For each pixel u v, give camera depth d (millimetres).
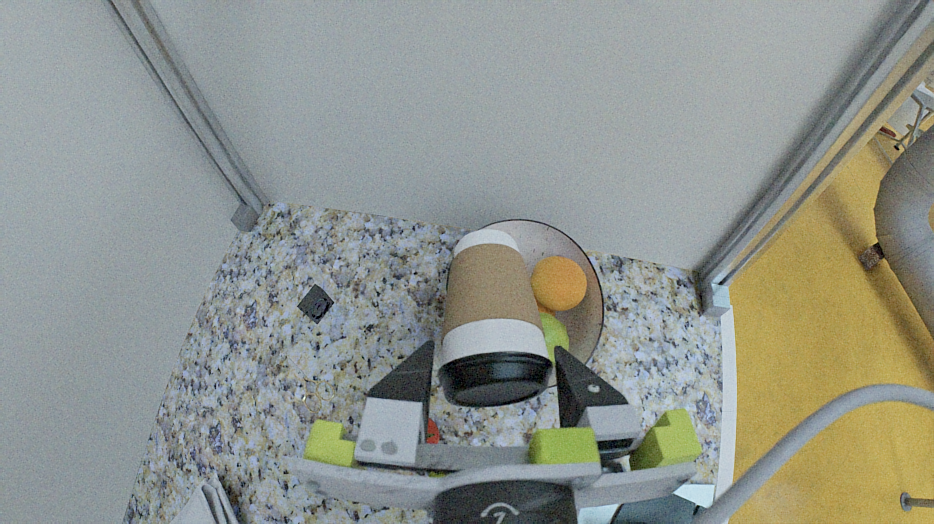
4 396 199
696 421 415
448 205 551
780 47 208
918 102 1382
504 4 267
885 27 146
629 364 468
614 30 261
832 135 225
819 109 235
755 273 1371
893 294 1224
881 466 824
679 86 286
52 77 213
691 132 326
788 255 1407
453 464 120
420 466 118
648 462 122
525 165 443
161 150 402
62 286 274
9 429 200
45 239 246
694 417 418
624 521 343
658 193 419
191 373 477
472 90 362
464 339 190
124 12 249
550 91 340
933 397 54
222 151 498
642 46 265
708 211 415
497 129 403
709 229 443
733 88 263
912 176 936
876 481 800
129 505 350
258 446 423
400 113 410
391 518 378
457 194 524
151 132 375
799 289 1307
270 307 537
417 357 183
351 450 126
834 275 1326
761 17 195
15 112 186
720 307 464
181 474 389
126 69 302
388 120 424
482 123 400
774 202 329
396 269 563
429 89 371
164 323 459
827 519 780
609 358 475
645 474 114
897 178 1020
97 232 319
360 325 518
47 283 253
